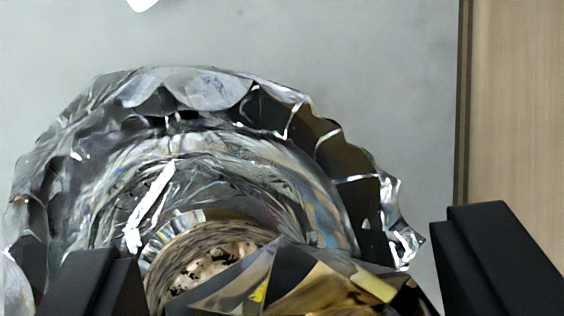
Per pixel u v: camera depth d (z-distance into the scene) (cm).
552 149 18.9
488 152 18.9
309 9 20.4
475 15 19.4
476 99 19.1
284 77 20.2
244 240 9.9
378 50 20.3
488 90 19.0
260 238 10.1
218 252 9.7
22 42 20.2
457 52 20.1
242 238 10.0
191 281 9.6
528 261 6.7
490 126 18.9
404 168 20.0
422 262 19.7
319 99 20.1
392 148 20.0
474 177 18.9
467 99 19.4
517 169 18.8
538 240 18.7
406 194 19.9
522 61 19.1
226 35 20.3
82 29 20.2
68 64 20.2
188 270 9.7
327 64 20.2
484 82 19.0
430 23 20.4
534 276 6.4
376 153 20.0
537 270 6.5
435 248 8.1
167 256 10.8
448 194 19.9
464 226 7.6
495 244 7.1
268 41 20.3
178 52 20.2
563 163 18.9
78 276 8.3
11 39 20.2
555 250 18.6
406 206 19.9
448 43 20.3
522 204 18.7
